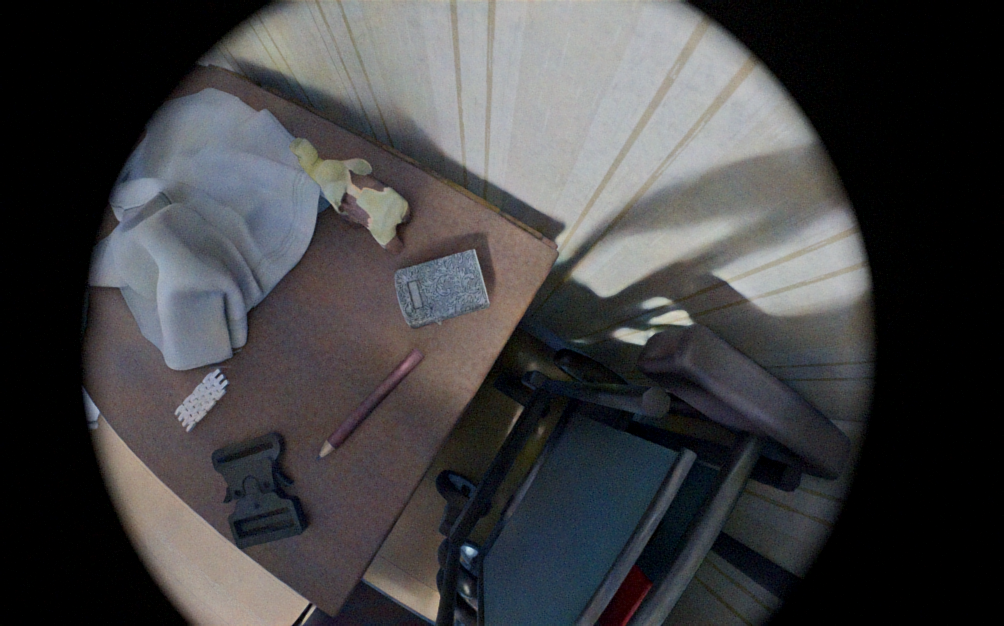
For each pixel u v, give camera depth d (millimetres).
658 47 114
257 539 234
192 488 246
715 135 134
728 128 127
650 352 222
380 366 254
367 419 251
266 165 240
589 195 227
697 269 228
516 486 693
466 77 188
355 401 252
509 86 178
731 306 240
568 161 208
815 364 230
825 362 219
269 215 261
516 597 296
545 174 234
